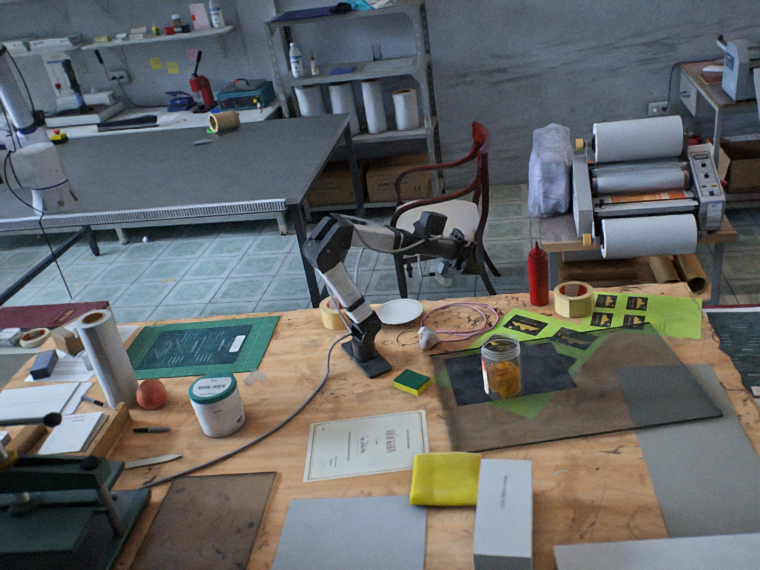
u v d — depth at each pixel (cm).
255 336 217.5
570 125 472.0
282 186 319.3
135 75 499.1
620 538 135.4
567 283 208.9
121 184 352.1
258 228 490.8
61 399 201.7
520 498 136.1
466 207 351.9
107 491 144.0
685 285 210.5
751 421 158.0
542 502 145.3
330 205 478.3
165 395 191.0
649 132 293.5
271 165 348.5
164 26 464.5
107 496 144.1
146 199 327.5
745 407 162.1
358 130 460.7
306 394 188.1
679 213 294.9
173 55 488.0
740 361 207.9
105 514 155.0
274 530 148.6
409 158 483.7
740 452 150.2
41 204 325.9
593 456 154.7
